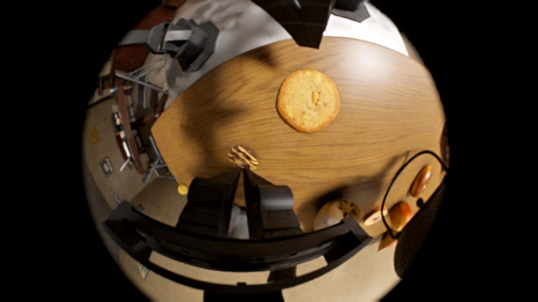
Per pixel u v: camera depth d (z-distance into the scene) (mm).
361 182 125
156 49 82
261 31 159
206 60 223
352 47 50
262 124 125
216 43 189
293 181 156
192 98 128
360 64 58
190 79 267
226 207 79
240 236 141
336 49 60
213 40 179
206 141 161
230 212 76
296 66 84
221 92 116
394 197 114
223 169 182
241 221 171
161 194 1380
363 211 154
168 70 253
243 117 127
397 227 80
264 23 142
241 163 153
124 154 922
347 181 132
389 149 87
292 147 130
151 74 802
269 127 125
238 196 212
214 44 187
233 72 100
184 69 240
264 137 133
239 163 153
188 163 208
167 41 91
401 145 75
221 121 136
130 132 390
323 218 124
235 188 96
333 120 101
